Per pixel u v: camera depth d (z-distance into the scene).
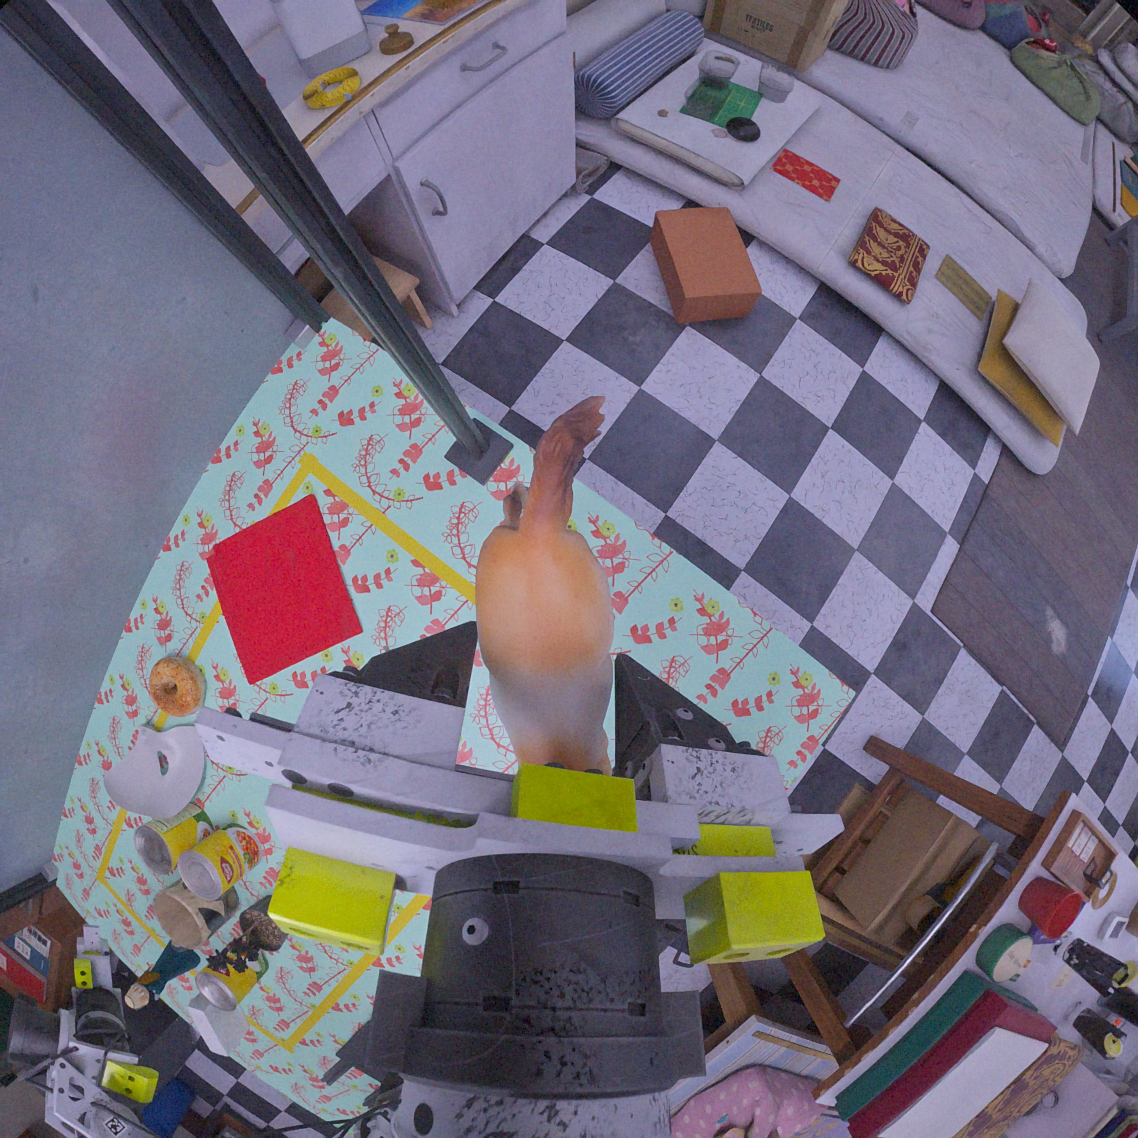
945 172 1.242
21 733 0.445
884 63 1.169
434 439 0.580
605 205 1.303
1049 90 1.131
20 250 0.202
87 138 0.188
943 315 1.171
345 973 0.563
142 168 0.252
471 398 1.295
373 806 0.110
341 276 0.202
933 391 1.254
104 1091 0.202
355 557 0.579
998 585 1.225
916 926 0.786
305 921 0.094
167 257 0.342
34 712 0.461
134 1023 1.050
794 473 1.262
